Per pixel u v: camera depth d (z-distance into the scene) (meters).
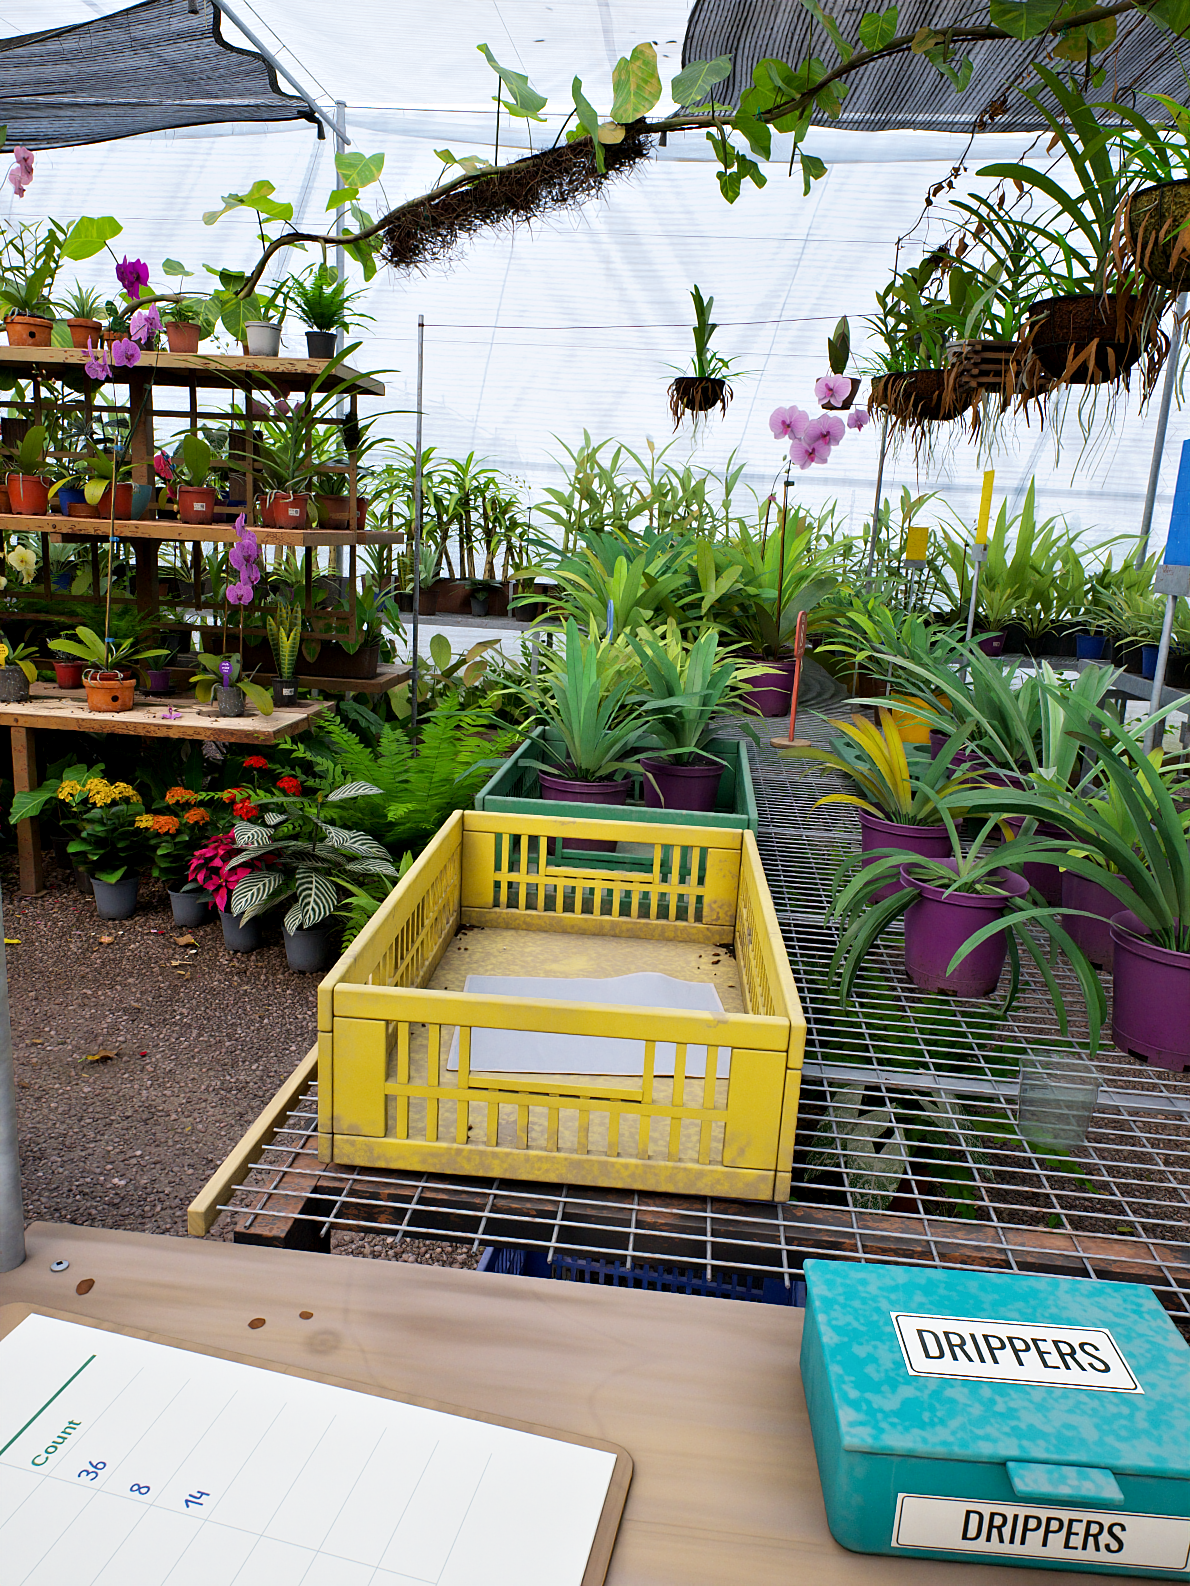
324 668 4.550
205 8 4.682
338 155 3.549
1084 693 1.308
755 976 0.999
